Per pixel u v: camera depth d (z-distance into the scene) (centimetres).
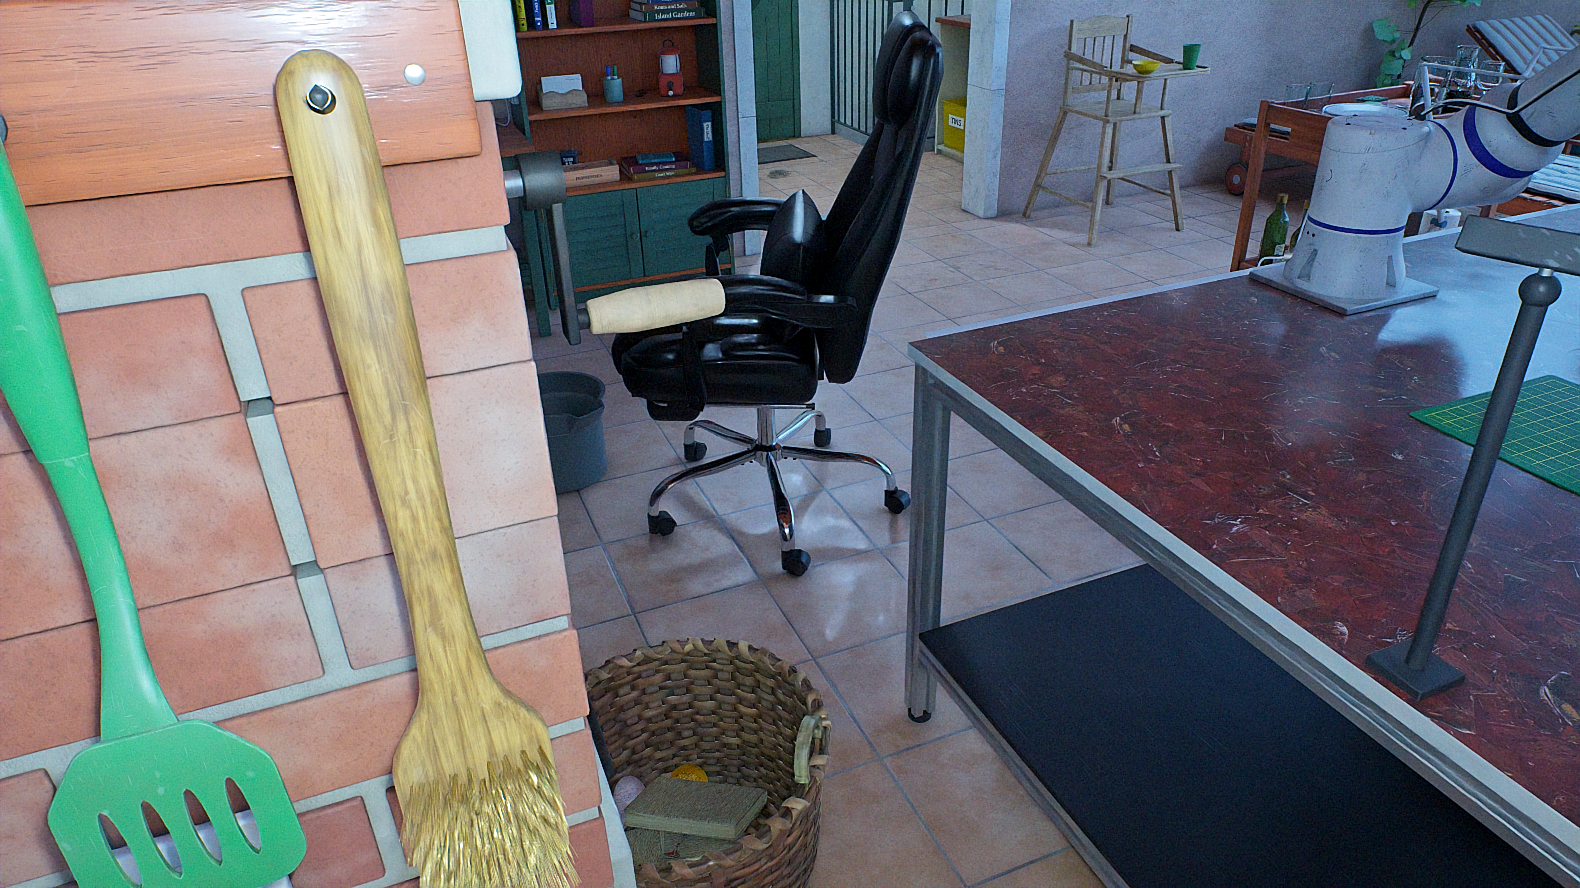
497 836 50.3
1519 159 168.9
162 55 37.9
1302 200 528.6
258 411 47.5
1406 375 156.6
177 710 51.2
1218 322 177.1
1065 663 187.2
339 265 39.0
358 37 40.1
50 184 38.3
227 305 44.5
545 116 386.8
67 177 38.4
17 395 36.5
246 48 38.8
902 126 221.6
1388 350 164.9
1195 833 153.2
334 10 39.4
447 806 48.4
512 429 51.6
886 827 184.9
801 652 227.9
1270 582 112.0
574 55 408.8
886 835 183.4
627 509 282.7
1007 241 482.6
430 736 46.6
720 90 408.4
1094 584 207.9
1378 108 339.8
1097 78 507.8
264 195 43.0
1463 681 97.0
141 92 38.2
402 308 40.6
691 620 238.9
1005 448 153.0
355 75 37.5
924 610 194.0
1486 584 110.6
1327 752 166.6
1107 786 161.6
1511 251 79.8
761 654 175.3
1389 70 559.6
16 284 35.4
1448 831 152.3
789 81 676.5
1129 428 144.1
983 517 274.1
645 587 250.8
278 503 49.1
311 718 54.3
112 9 36.8
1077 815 156.8
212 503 47.6
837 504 281.9
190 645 50.1
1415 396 150.3
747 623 237.4
